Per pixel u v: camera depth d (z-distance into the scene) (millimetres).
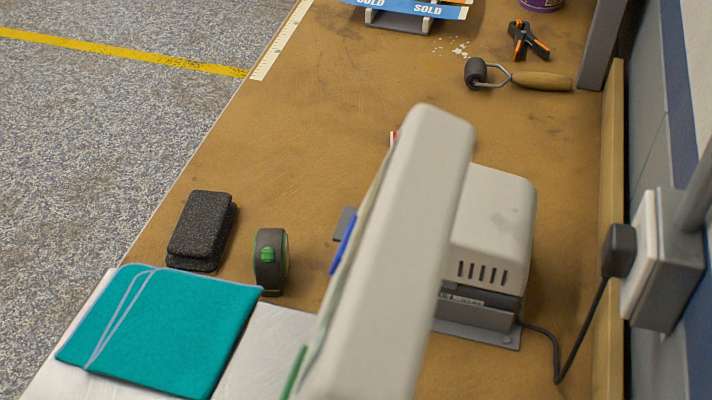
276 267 833
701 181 549
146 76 2752
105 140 2469
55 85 2697
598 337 799
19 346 1858
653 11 1027
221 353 731
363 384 319
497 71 1224
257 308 783
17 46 2885
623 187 916
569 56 1263
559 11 1378
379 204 400
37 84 2699
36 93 2658
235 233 937
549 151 1072
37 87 2685
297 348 747
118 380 715
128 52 2870
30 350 1850
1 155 2401
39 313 1935
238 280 880
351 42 1281
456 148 446
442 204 410
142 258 903
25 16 3056
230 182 1008
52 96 2646
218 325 759
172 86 2708
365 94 1168
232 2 3180
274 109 1133
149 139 2478
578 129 1112
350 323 338
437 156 435
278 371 726
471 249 755
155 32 2984
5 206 2227
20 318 1922
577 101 1166
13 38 2928
